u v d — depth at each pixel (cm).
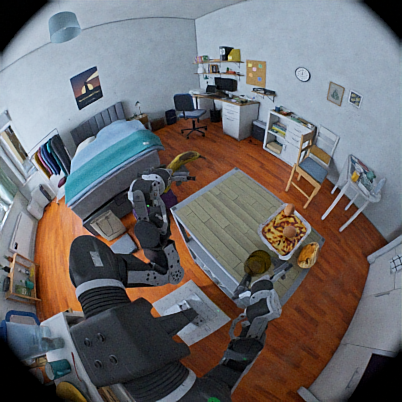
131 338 7.9
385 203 85.6
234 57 171.5
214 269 75.4
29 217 127.0
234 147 245.5
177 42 183.1
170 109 314.7
